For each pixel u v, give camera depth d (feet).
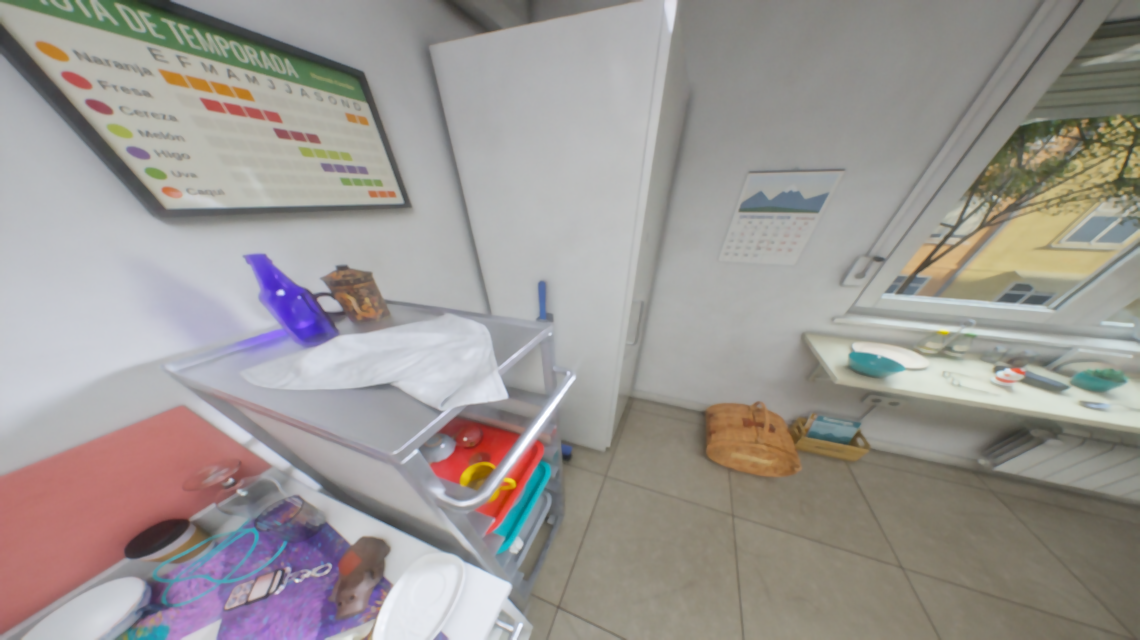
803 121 3.095
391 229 2.438
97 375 1.331
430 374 1.360
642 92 2.027
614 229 2.691
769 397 5.483
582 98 2.163
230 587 1.541
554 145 2.424
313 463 1.915
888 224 3.358
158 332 1.459
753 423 4.844
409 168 2.449
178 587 1.541
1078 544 3.886
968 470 4.943
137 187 1.268
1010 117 2.780
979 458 4.803
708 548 3.843
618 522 4.152
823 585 3.475
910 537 3.967
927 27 2.497
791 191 3.478
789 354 4.804
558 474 3.081
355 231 2.184
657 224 3.526
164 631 1.384
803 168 3.326
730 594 3.397
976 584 3.484
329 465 1.737
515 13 3.098
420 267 2.799
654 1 1.750
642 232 2.684
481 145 2.628
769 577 3.549
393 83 2.170
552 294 3.419
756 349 4.953
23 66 1.008
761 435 4.418
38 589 1.318
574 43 1.989
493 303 3.854
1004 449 4.408
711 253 4.237
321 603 1.480
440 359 1.471
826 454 5.186
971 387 3.177
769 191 3.549
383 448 0.970
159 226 1.384
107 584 1.429
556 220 2.830
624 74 2.000
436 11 2.328
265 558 1.665
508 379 2.272
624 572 3.597
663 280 4.750
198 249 1.511
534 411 2.441
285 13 1.583
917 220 3.451
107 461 1.404
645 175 2.340
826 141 3.129
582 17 1.897
